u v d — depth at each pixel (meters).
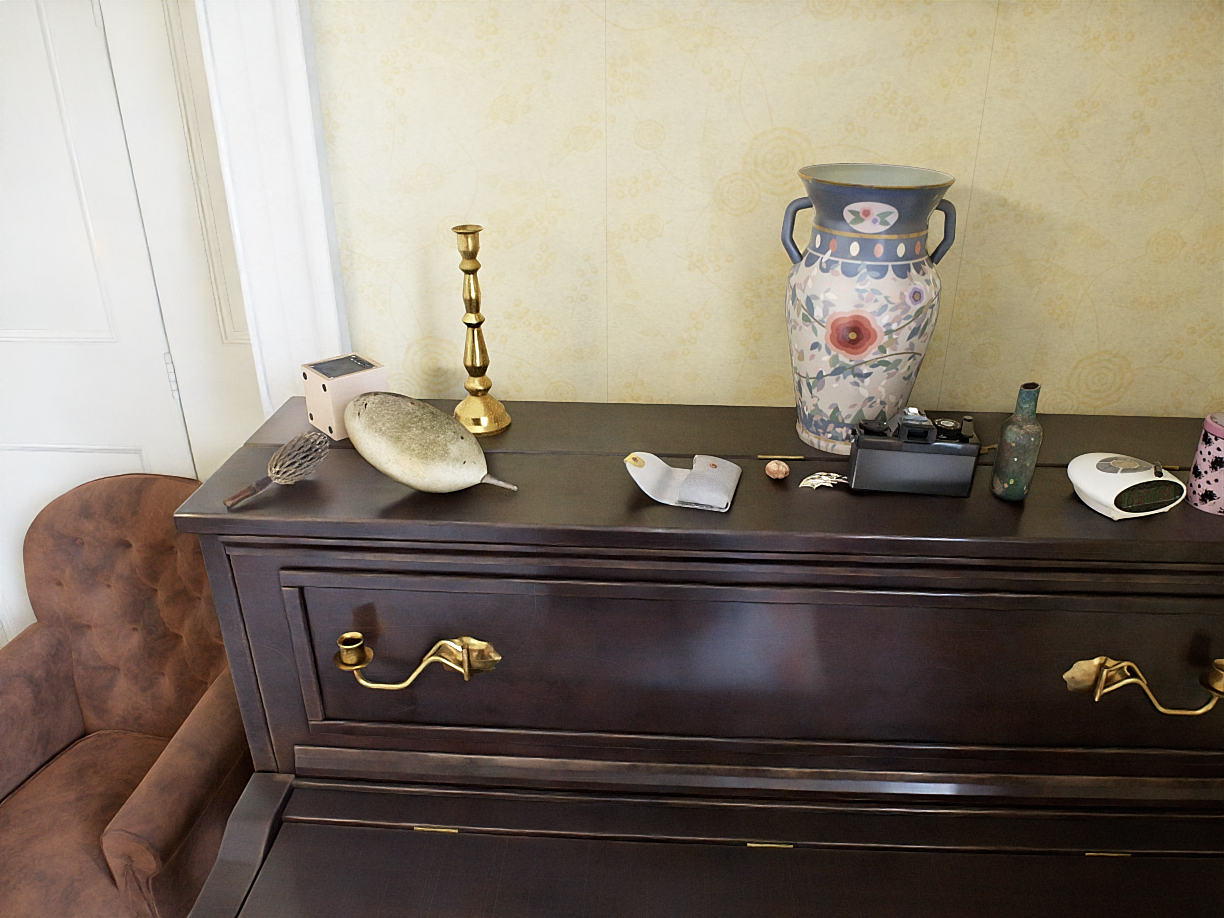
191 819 1.563
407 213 1.370
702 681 1.173
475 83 1.283
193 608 1.894
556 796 1.260
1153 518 1.070
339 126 1.319
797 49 1.240
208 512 1.082
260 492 1.113
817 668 1.154
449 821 1.232
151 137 1.680
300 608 1.149
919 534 1.039
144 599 1.916
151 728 1.971
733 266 1.378
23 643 1.882
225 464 1.200
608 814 1.245
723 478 1.108
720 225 1.352
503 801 1.265
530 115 1.298
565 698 1.199
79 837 1.674
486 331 1.445
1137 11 1.191
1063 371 1.419
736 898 1.132
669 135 1.300
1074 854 1.186
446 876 1.160
